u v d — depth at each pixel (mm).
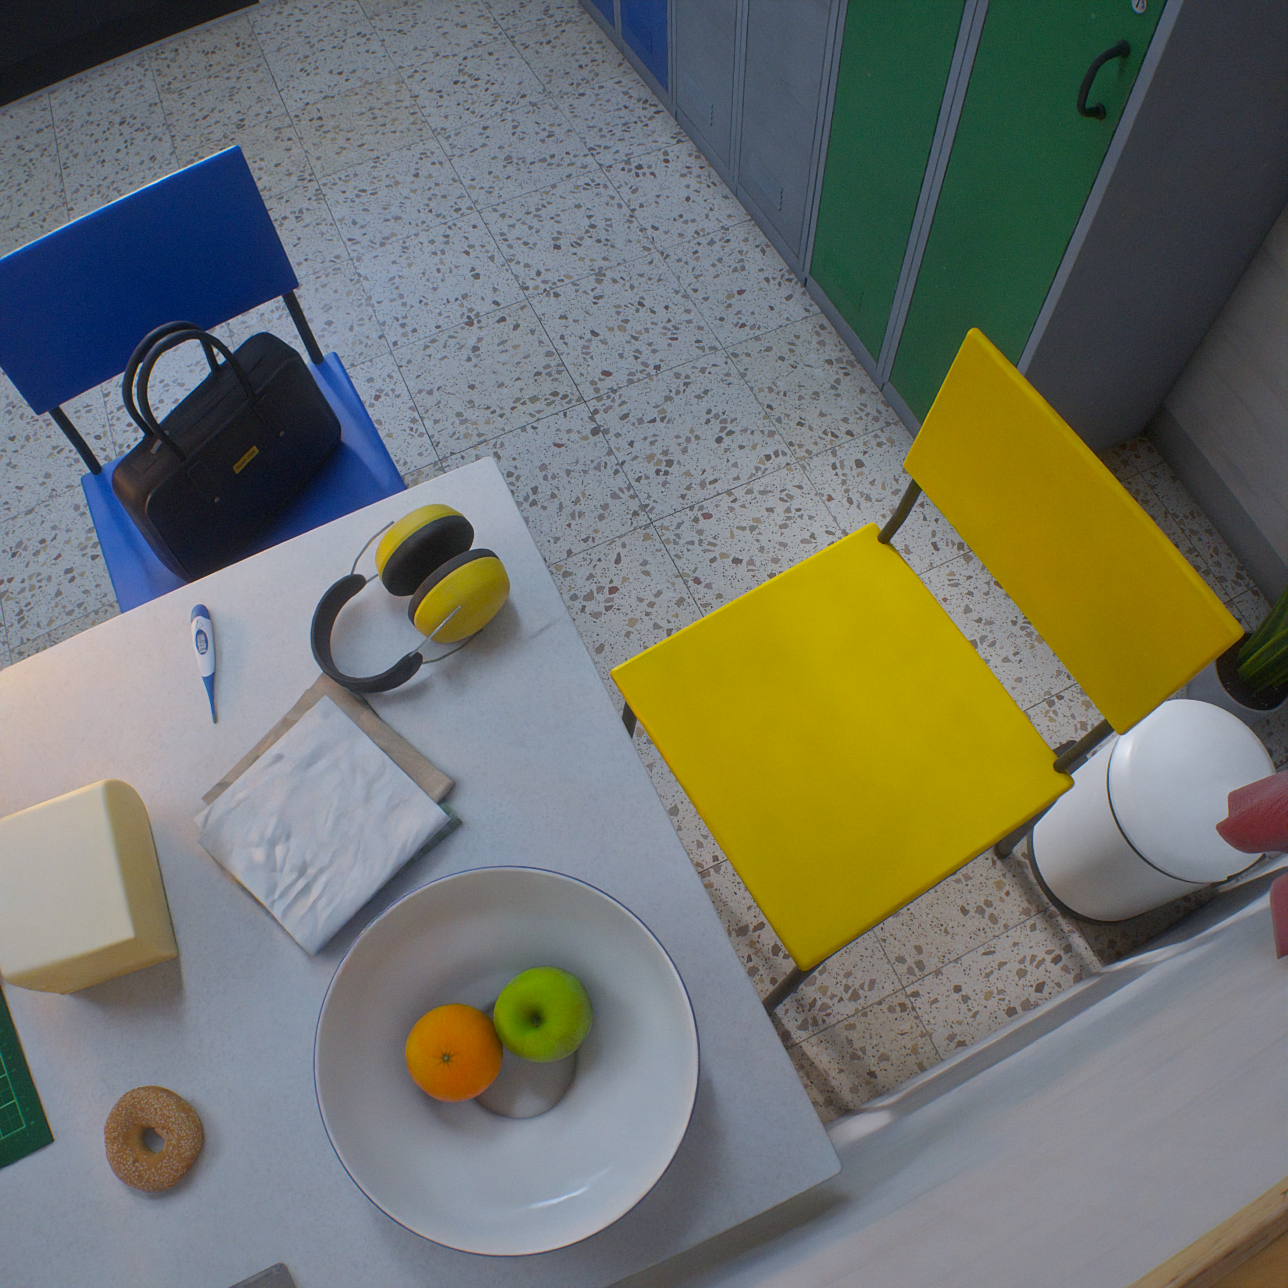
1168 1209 403
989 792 1170
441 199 2219
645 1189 690
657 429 1941
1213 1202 380
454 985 819
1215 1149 442
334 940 860
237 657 972
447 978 817
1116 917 1488
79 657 977
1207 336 1638
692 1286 752
